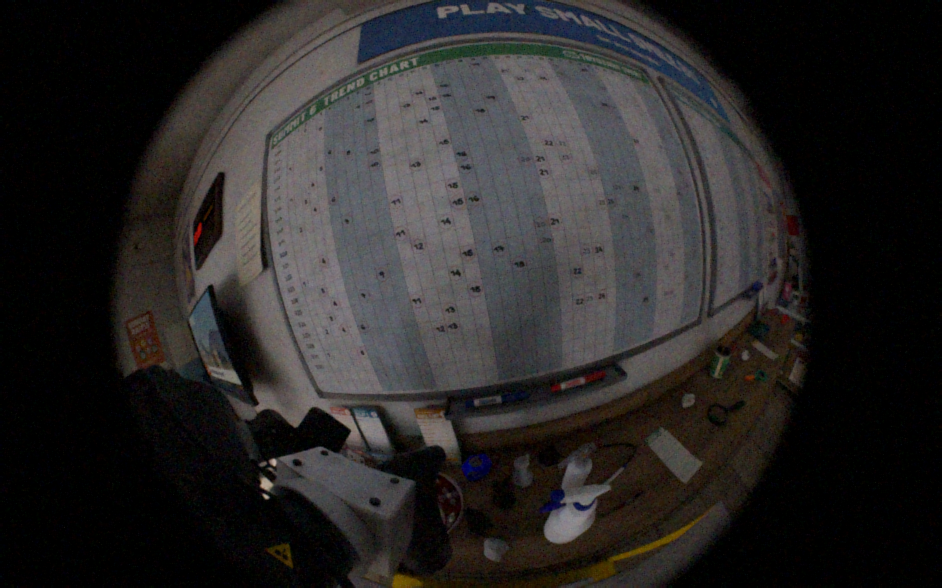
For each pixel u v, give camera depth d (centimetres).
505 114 25.2
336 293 36.3
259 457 10.0
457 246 32.4
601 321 33.8
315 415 20.6
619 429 36.0
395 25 15.8
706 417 19.5
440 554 9.8
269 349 45.5
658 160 22.7
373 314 36.7
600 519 16.3
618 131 22.8
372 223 32.3
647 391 37.5
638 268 30.3
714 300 28.2
